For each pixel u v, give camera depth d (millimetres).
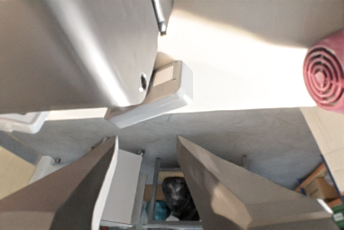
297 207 58
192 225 1732
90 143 2125
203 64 195
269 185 70
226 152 2130
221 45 176
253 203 59
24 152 2222
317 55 148
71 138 2061
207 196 86
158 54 188
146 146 2104
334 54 120
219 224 77
